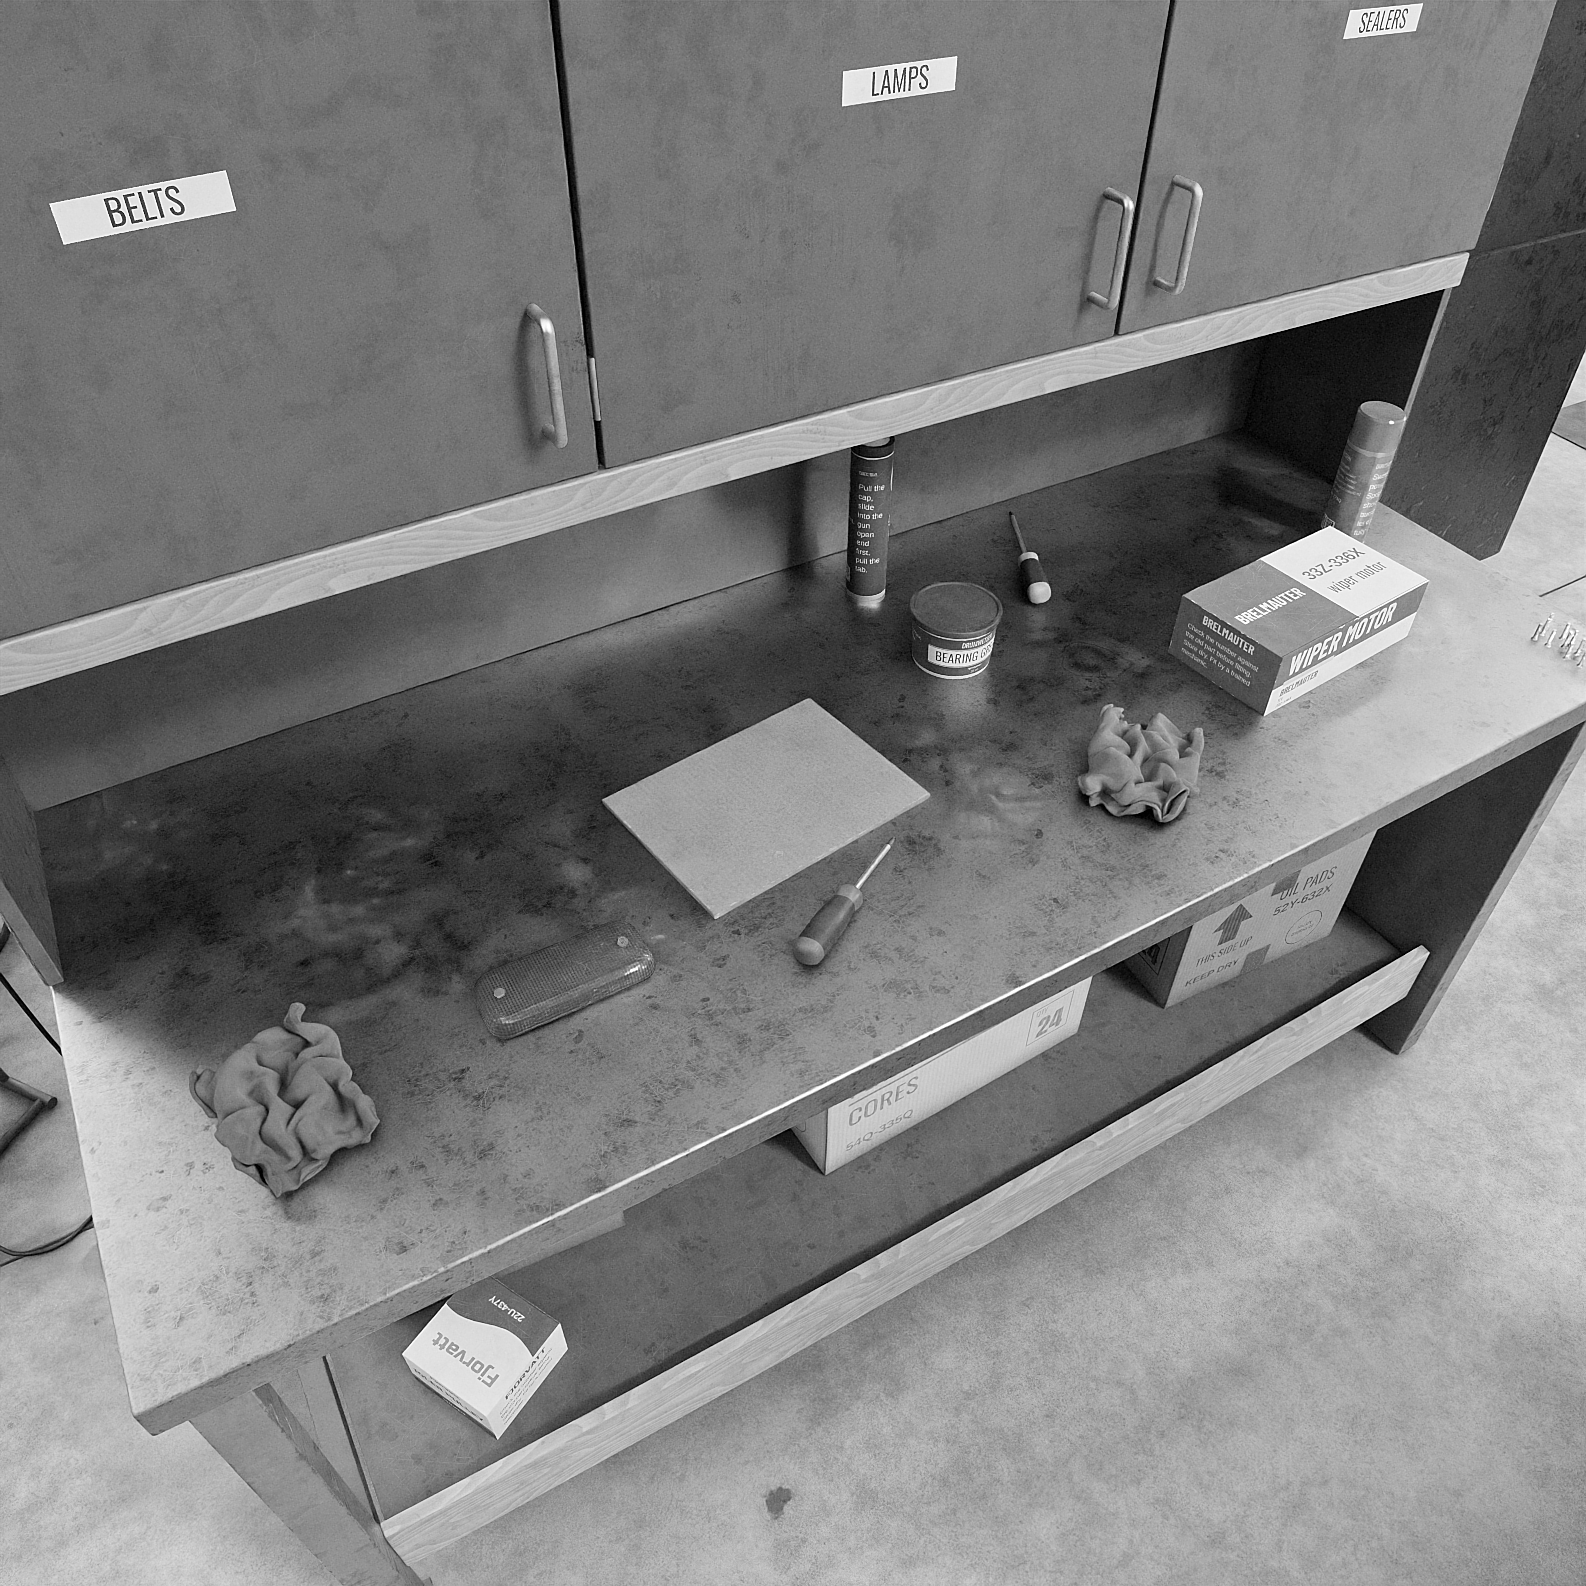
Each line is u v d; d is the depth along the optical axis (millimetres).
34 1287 1888
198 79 823
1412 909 2058
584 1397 1575
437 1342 1545
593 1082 1156
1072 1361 1820
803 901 1318
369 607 1476
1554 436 3927
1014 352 1342
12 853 1220
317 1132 1072
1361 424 1702
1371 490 1751
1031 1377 1803
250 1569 1609
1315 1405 1768
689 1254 1717
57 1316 1856
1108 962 1300
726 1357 1577
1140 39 1177
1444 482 2800
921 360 1286
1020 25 1106
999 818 1409
